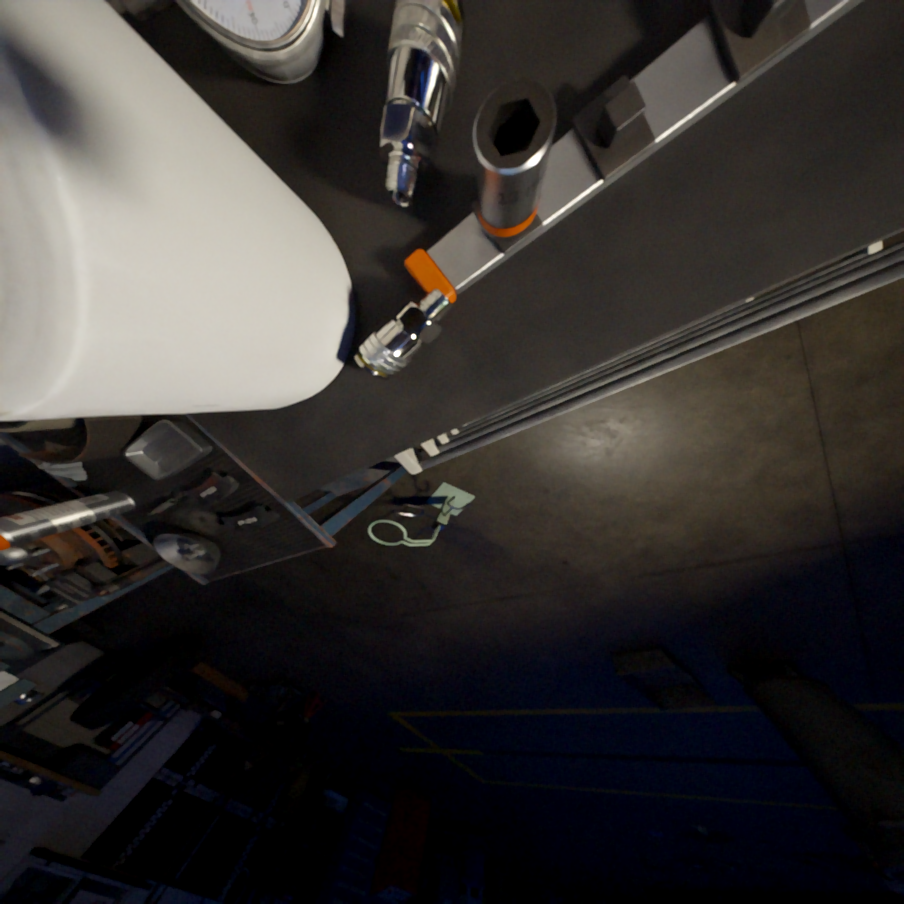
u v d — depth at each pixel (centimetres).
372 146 10.9
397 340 12.0
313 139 11.1
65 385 6.7
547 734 235.8
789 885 320.7
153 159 5.5
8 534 39.1
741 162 9.6
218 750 347.2
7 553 52.6
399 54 8.3
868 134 8.9
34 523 41.5
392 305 13.5
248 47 8.6
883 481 99.1
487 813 376.9
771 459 101.5
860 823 100.6
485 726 247.7
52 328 5.8
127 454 43.8
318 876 321.2
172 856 283.0
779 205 10.0
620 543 130.0
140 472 48.7
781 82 8.7
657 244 11.0
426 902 410.1
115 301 5.9
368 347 12.5
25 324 5.8
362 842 367.9
